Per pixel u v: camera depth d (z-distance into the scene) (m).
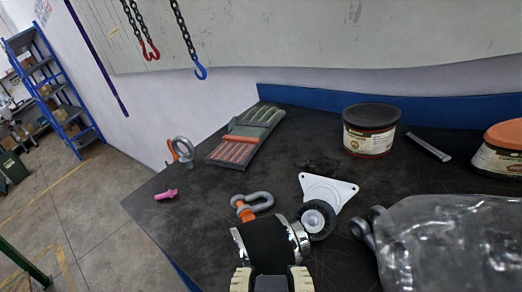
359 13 0.365
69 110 3.549
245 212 0.420
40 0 1.803
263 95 0.730
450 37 0.312
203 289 0.371
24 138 5.258
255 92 0.765
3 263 2.237
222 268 0.385
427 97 0.386
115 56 1.317
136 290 1.447
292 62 0.537
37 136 5.846
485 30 0.292
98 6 1.074
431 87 0.381
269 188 0.469
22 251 2.255
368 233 0.295
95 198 2.426
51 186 3.110
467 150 0.344
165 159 1.914
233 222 0.444
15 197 3.406
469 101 0.352
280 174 0.484
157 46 0.945
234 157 0.558
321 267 0.317
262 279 0.171
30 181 3.619
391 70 0.409
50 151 4.348
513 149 0.275
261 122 0.607
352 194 0.313
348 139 0.428
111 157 2.998
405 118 0.429
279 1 0.457
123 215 2.044
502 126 0.293
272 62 0.585
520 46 0.284
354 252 0.309
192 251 0.433
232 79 0.810
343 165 0.430
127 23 0.991
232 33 0.621
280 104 0.693
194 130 1.266
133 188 2.287
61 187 2.955
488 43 0.296
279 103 0.699
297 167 0.479
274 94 0.691
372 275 0.276
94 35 1.343
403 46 0.349
